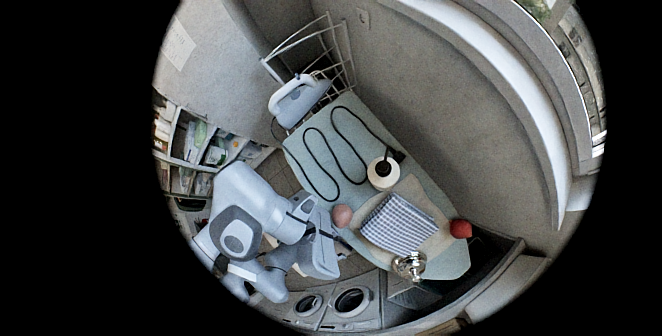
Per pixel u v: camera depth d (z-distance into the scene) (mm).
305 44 1017
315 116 428
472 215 631
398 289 366
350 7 416
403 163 366
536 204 129
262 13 497
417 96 479
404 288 359
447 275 193
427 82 383
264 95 626
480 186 410
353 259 797
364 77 837
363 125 418
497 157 270
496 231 390
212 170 462
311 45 1073
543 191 110
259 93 585
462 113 327
